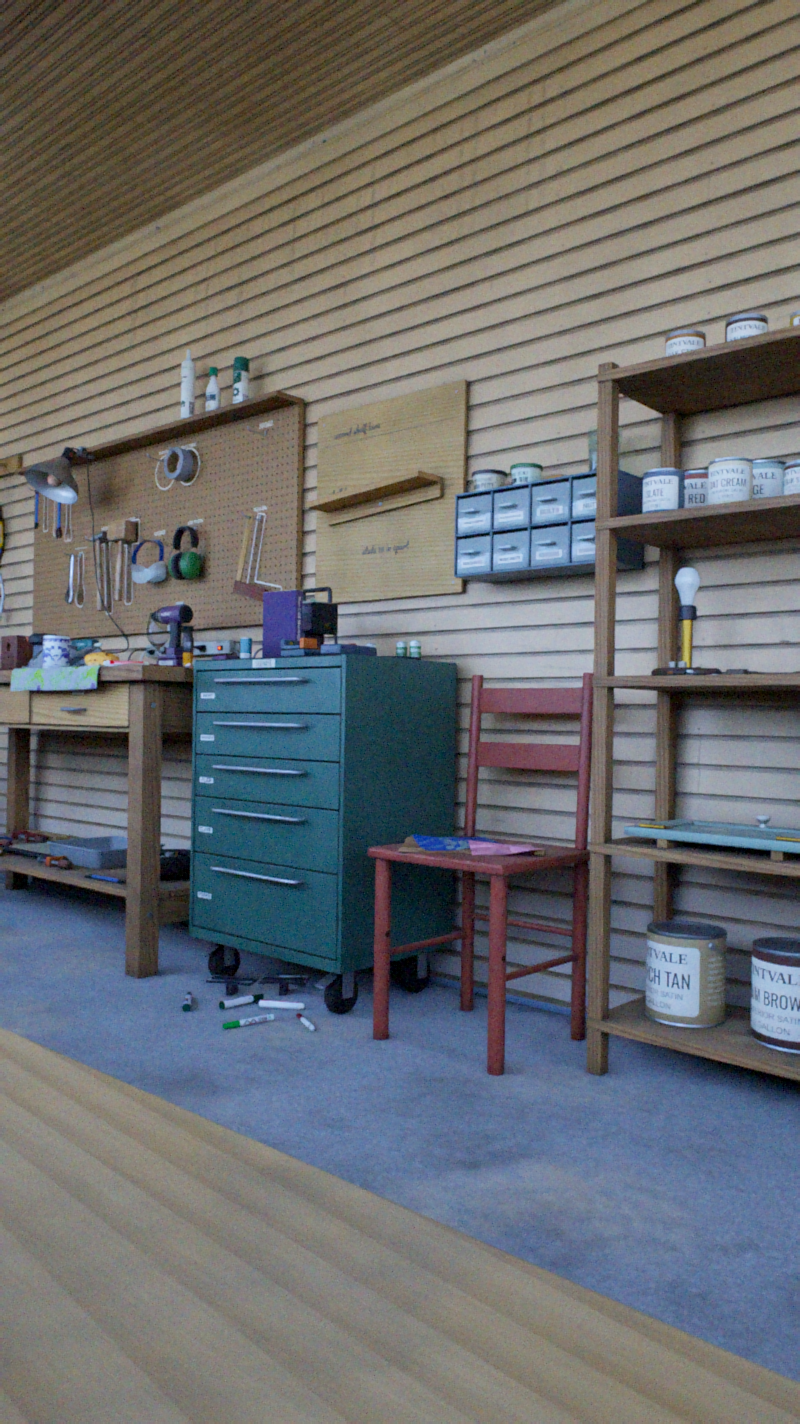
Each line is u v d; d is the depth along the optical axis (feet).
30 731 14.366
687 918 7.932
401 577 9.870
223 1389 0.514
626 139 8.359
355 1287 0.608
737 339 6.554
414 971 9.207
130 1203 0.707
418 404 9.753
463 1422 0.493
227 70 9.687
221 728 9.322
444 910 9.243
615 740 8.372
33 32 9.172
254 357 11.486
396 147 10.075
